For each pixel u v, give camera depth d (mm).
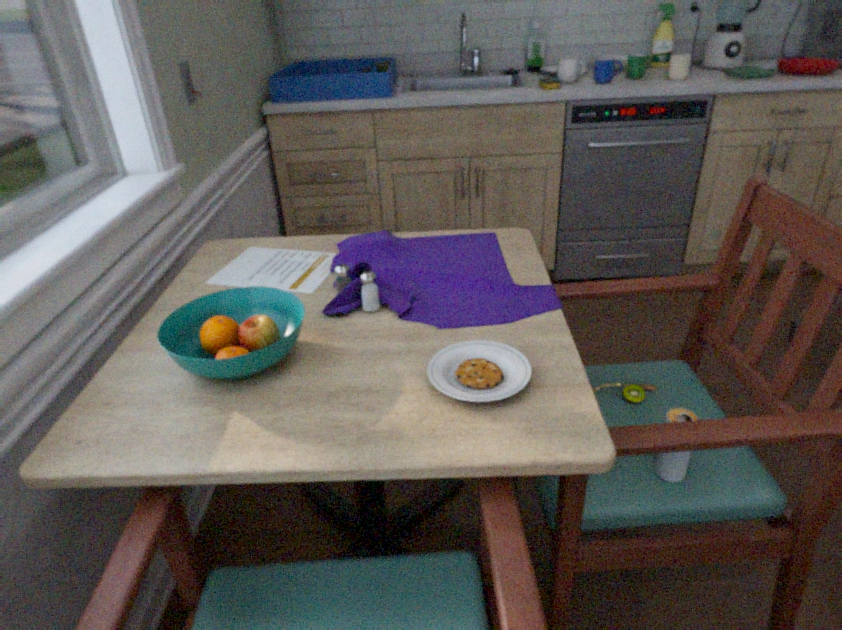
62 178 1391
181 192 1677
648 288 1434
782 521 1180
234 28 2225
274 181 2687
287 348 1043
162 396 1034
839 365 1071
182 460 894
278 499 1793
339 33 2860
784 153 2545
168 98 1652
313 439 921
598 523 1135
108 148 1524
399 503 1758
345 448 900
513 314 1218
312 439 921
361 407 984
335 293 1339
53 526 1104
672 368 1502
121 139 1535
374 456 883
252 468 873
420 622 948
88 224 1264
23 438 1034
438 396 1000
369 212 2706
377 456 882
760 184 1322
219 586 1021
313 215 2709
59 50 1391
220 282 1411
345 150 2552
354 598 990
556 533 1115
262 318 1104
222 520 1733
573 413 946
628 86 2434
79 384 1198
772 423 997
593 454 866
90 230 1233
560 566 1131
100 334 1271
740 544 1134
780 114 2464
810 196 2648
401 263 1455
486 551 1012
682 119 2480
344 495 1795
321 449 901
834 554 1545
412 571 1029
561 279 2908
